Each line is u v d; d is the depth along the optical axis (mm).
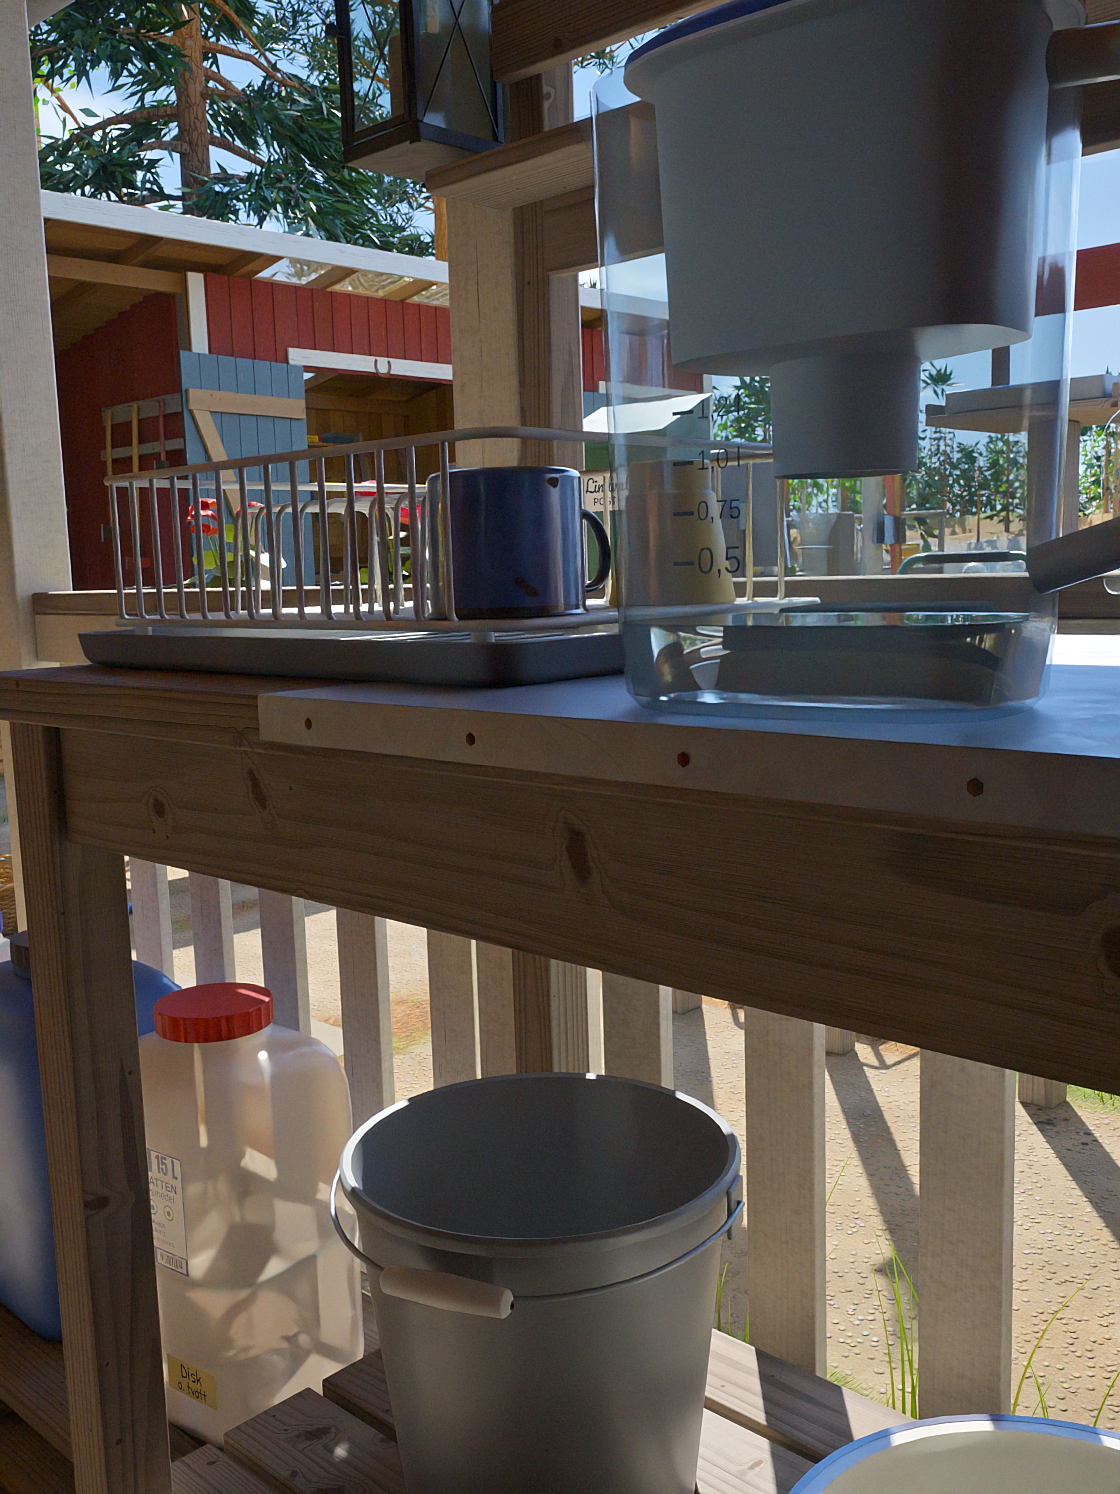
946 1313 1083
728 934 519
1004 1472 860
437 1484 909
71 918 890
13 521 1958
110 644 888
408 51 1120
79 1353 942
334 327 7502
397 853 652
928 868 457
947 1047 460
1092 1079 427
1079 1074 429
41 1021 921
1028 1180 1991
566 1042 1247
